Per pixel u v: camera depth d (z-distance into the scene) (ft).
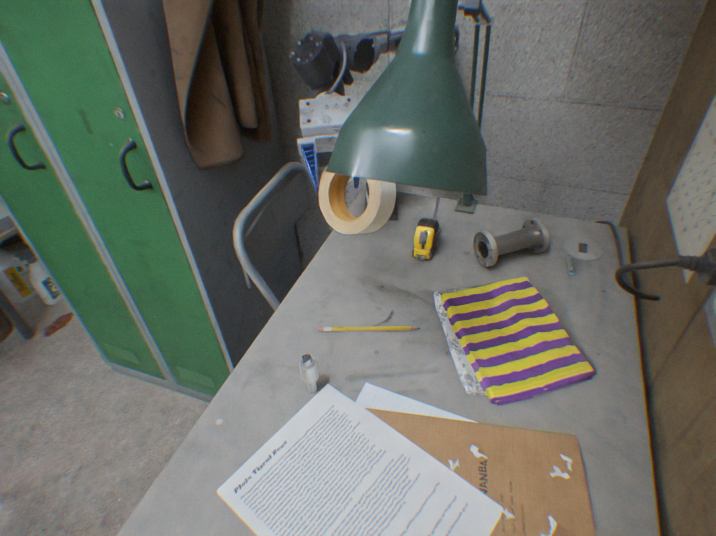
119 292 4.177
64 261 4.163
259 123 3.463
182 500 1.886
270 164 4.201
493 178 3.870
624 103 3.179
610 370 2.307
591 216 3.776
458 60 3.378
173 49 2.694
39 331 6.023
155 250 3.550
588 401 2.176
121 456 4.650
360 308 2.701
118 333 4.719
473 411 2.156
